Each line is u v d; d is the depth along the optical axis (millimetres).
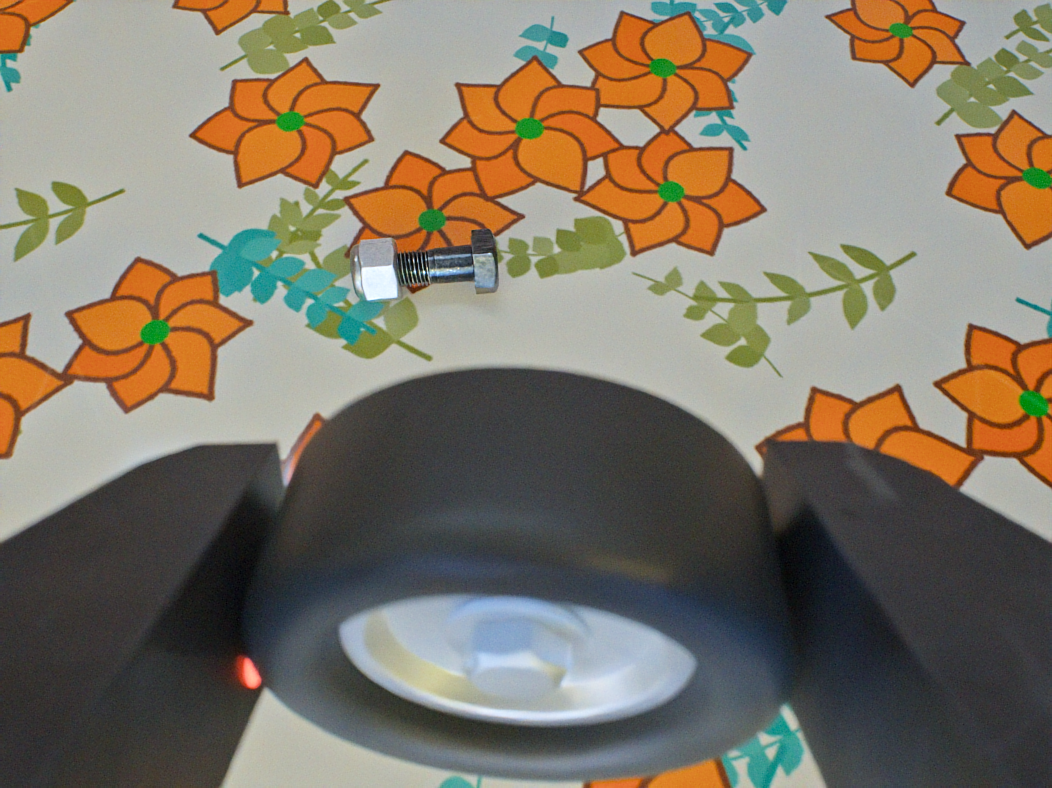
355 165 319
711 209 313
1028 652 59
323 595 67
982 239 310
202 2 363
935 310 293
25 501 250
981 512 79
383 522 64
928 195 320
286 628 72
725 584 65
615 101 340
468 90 341
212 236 301
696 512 68
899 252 306
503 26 361
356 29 358
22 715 54
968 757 52
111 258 295
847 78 351
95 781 54
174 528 76
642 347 282
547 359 279
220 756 76
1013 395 277
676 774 218
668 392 274
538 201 313
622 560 62
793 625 85
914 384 278
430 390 74
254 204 309
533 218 309
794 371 279
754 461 263
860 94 346
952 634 61
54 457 257
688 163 325
